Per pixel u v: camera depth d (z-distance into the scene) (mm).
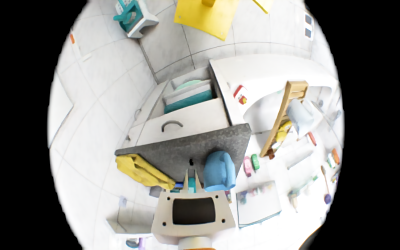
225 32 552
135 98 585
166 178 422
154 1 355
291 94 291
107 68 316
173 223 91
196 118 325
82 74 152
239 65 488
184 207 103
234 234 470
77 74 121
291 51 447
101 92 294
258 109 909
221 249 421
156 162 331
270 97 785
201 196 140
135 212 388
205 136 232
